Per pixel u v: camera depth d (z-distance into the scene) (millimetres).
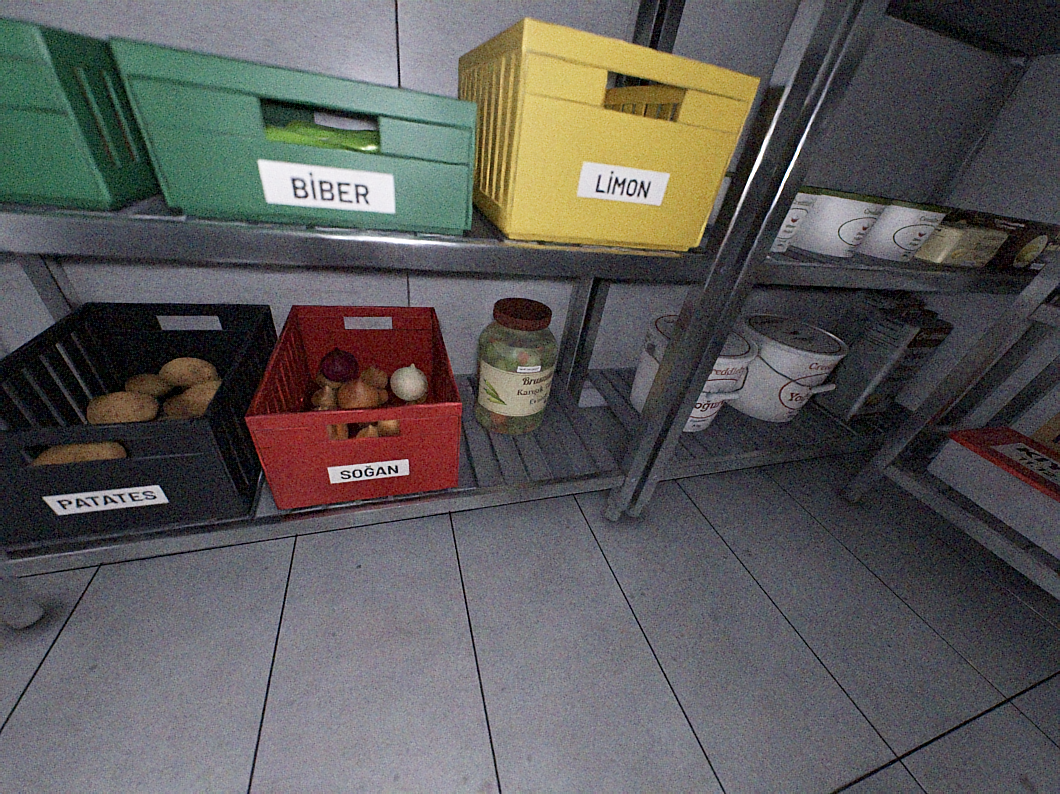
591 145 441
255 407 535
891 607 820
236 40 604
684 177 493
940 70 963
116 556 563
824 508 1041
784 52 445
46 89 305
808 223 716
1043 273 727
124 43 303
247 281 802
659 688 638
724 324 633
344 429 647
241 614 646
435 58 683
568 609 725
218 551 727
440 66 691
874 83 935
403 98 370
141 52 308
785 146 484
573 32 377
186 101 330
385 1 625
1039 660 767
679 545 879
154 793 473
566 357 1087
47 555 531
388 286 888
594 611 729
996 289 802
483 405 841
